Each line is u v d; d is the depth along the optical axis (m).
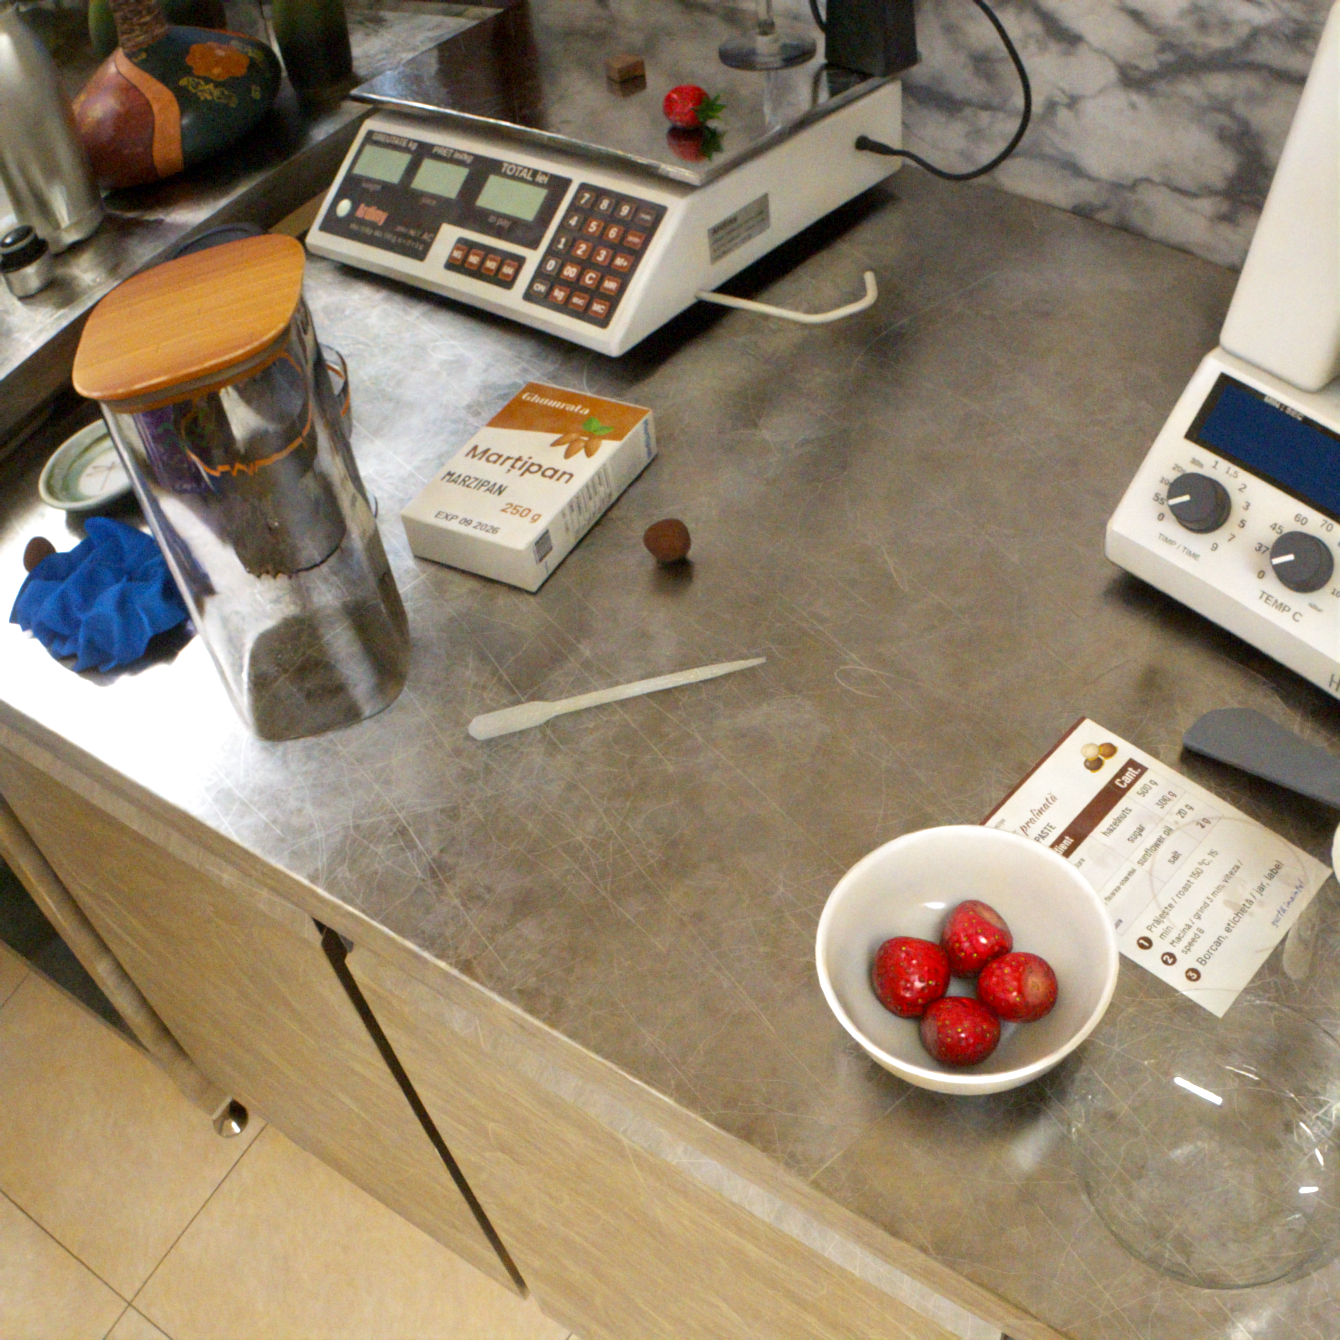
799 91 0.869
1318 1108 0.689
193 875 0.911
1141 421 0.883
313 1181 1.604
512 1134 0.947
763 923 0.732
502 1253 1.299
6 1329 1.537
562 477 0.819
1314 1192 0.672
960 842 0.690
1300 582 0.728
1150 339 0.920
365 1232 1.579
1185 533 0.769
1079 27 0.851
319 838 0.761
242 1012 1.137
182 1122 1.636
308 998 0.979
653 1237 0.948
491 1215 1.176
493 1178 1.072
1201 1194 0.673
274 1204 1.594
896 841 0.682
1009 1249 0.664
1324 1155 0.679
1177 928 0.727
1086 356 0.911
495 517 0.807
